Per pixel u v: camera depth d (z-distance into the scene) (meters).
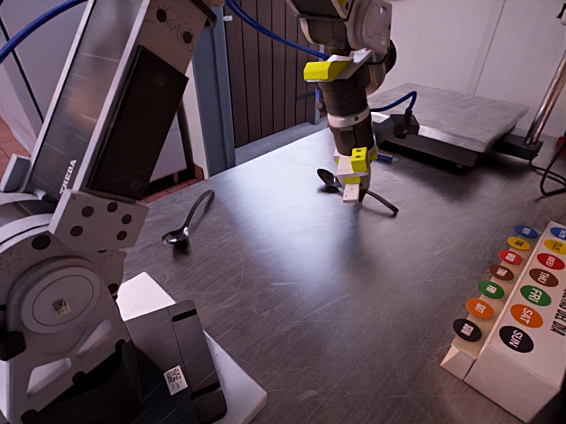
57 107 0.208
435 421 0.288
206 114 2.015
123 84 0.182
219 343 0.348
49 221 0.184
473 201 0.573
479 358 0.292
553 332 0.291
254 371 0.324
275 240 0.485
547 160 0.704
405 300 0.396
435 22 0.945
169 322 0.336
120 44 0.186
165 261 0.448
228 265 0.443
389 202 0.546
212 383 0.286
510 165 0.684
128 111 0.184
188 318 0.340
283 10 2.443
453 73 0.967
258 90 2.584
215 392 0.280
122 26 0.187
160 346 0.314
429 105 0.776
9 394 0.186
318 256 0.458
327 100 0.447
